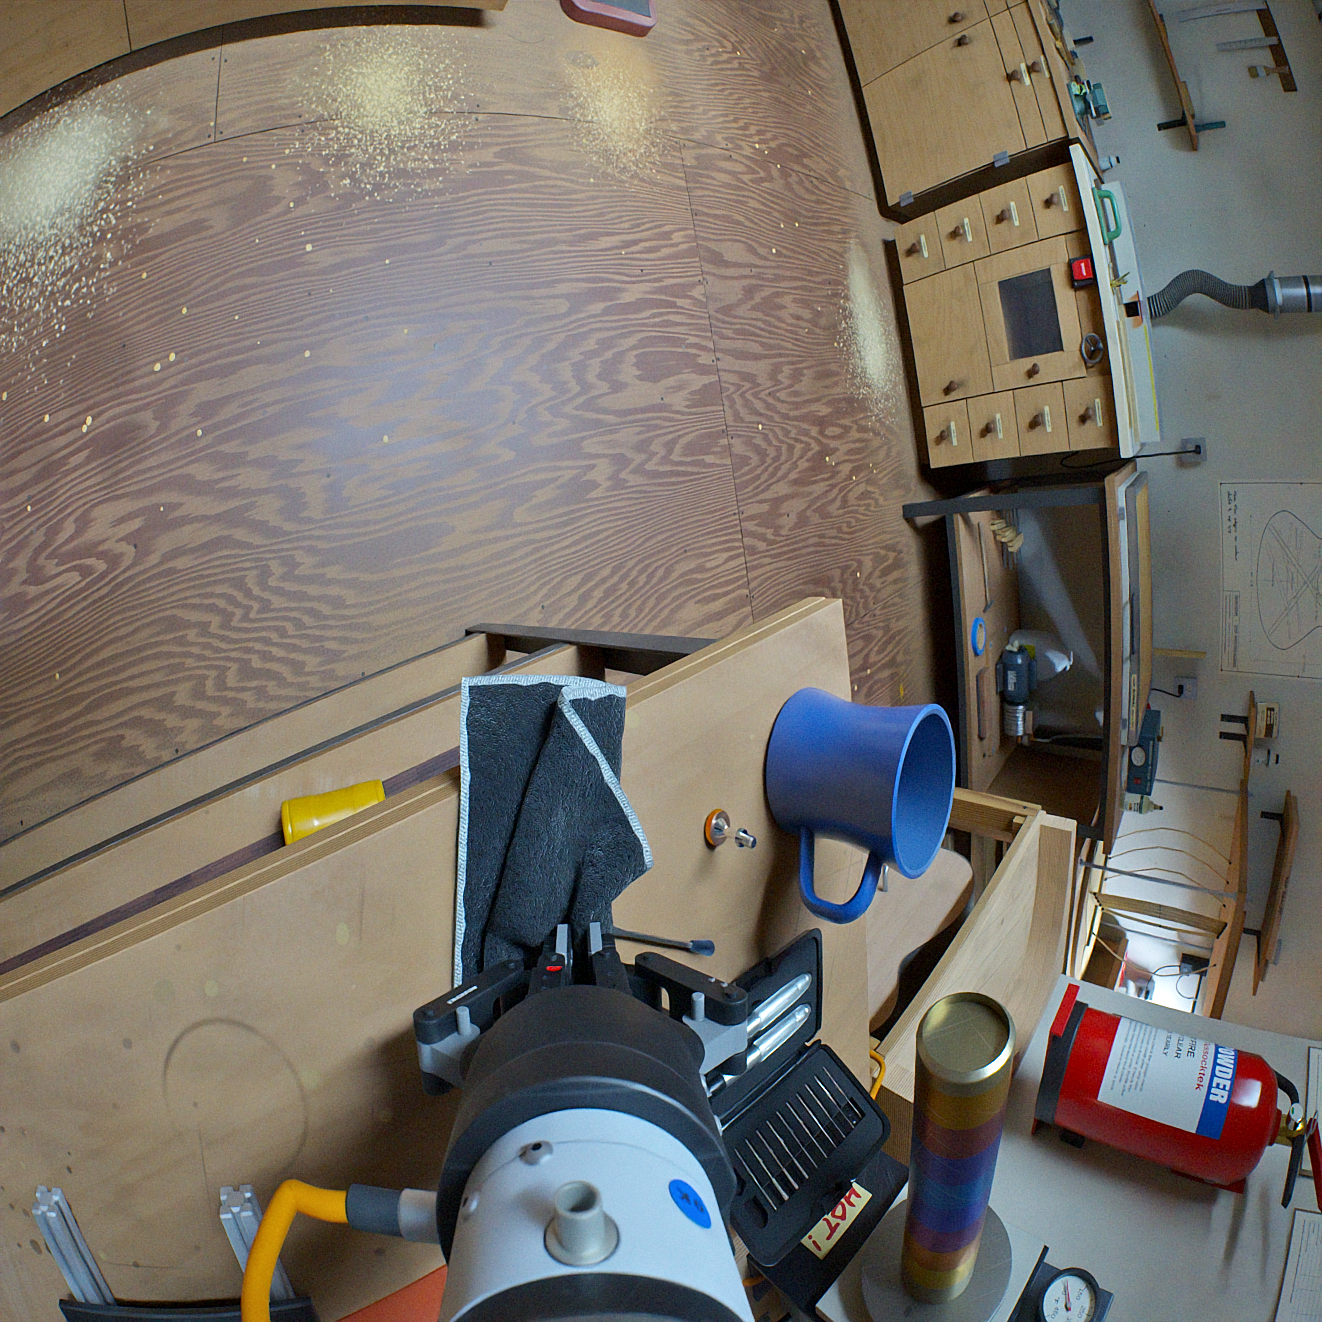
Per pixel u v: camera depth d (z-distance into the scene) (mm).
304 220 860
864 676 1944
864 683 1946
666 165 1373
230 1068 193
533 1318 59
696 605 1480
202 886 213
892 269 2021
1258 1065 369
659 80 1345
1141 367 1502
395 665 946
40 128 417
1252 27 739
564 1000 141
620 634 674
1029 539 2261
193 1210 167
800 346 1702
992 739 2118
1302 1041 428
